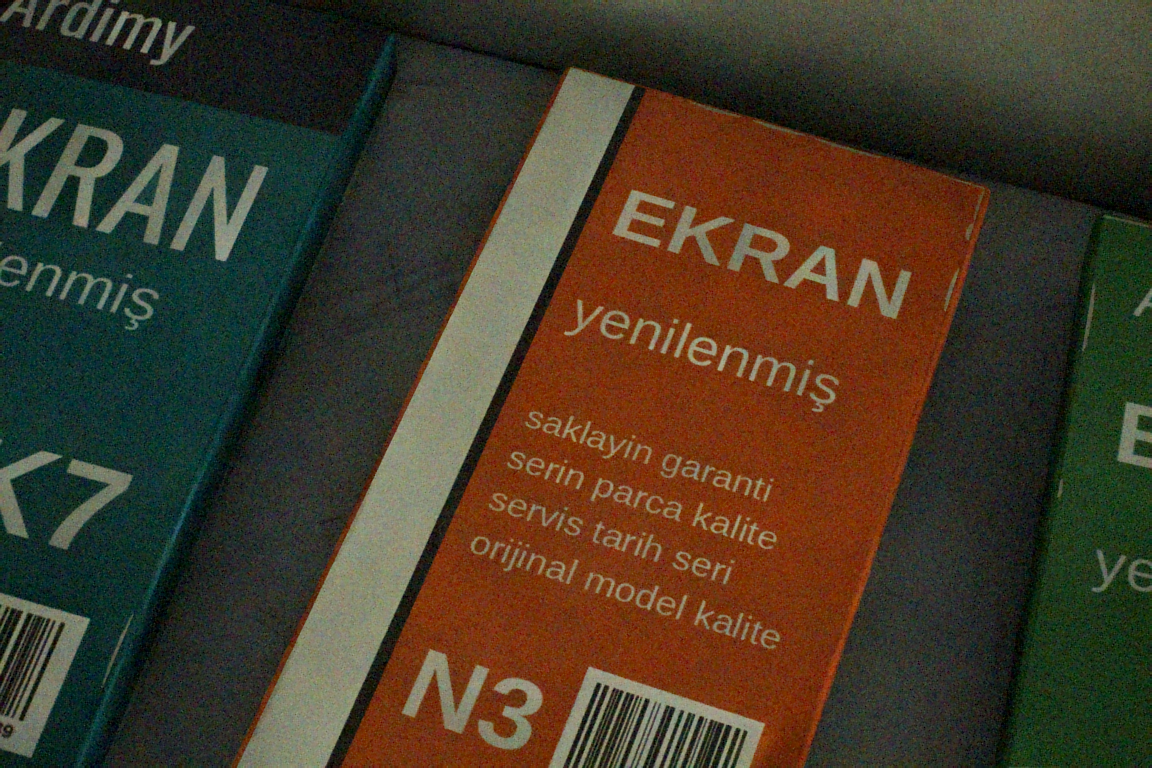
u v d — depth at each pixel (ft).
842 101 1.767
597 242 1.612
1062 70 1.669
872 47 1.710
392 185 1.753
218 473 1.538
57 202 1.621
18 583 1.449
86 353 1.549
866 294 1.592
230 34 1.714
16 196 1.623
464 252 1.719
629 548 1.475
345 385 1.651
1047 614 1.454
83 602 1.443
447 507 1.489
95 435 1.513
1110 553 1.480
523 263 1.600
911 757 1.497
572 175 1.645
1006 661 1.538
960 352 1.679
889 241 1.618
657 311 1.580
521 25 1.805
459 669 1.424
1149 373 1.560
